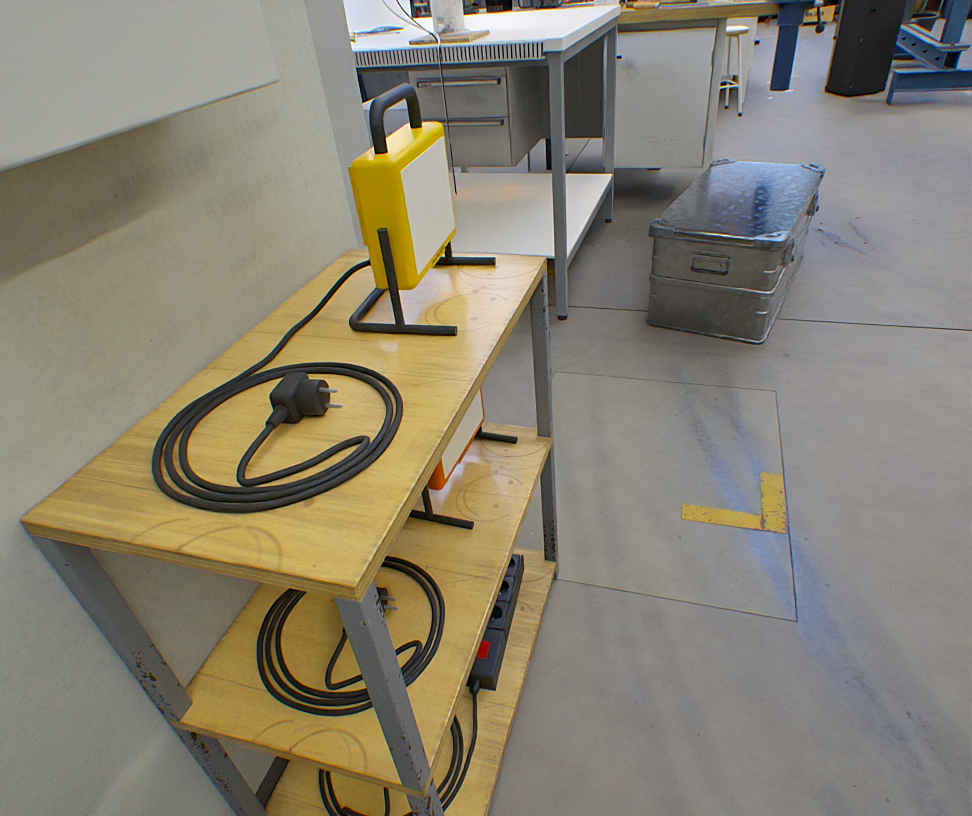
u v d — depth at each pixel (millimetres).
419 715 716
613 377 1945
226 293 769
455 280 890
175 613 743
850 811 945
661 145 2952
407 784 652
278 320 829
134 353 650
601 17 2213
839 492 1478
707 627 1216
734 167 2437
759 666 1143
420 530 950
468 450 1097
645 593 1290
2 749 560
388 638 529
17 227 526
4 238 517
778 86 2587
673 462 1607
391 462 574
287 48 831
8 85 386
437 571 884
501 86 2996
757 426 1699
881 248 2563
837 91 4929
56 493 574
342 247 1009
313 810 947
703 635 1202
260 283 828
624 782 1002
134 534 523
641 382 1911
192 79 521
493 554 901
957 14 4234
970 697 1069
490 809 985
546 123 3617
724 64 4856
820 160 3592
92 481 585
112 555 650
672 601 1269
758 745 1032
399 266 733
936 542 1339
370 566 483
